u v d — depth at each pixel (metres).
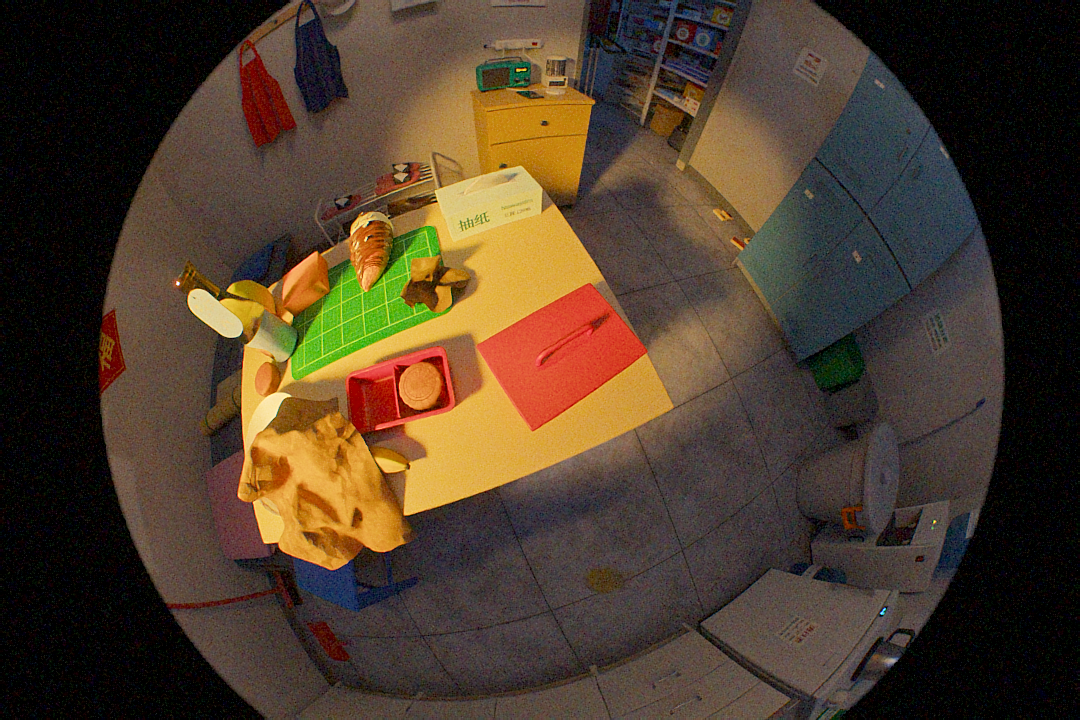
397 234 0.498
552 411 0.333
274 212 0.885
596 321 0.377
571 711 0.451
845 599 0.328
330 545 0.280
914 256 0.330
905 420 0.670
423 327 0.429
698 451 1.100
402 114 0.860
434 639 0.742
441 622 0.782
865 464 0.590
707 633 0.718
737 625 0.631
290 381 0.378
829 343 0.974
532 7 0.471
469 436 0.378
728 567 0.914
